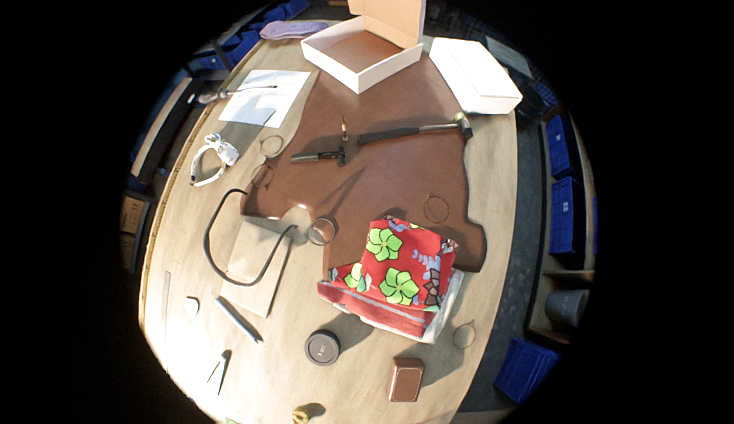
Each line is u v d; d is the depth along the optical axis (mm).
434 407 324
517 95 362
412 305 331
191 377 329
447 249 373
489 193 400
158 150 1116
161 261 380
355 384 338
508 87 365
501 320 1144
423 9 283
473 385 1067
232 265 374
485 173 408
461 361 342
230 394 327
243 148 424
